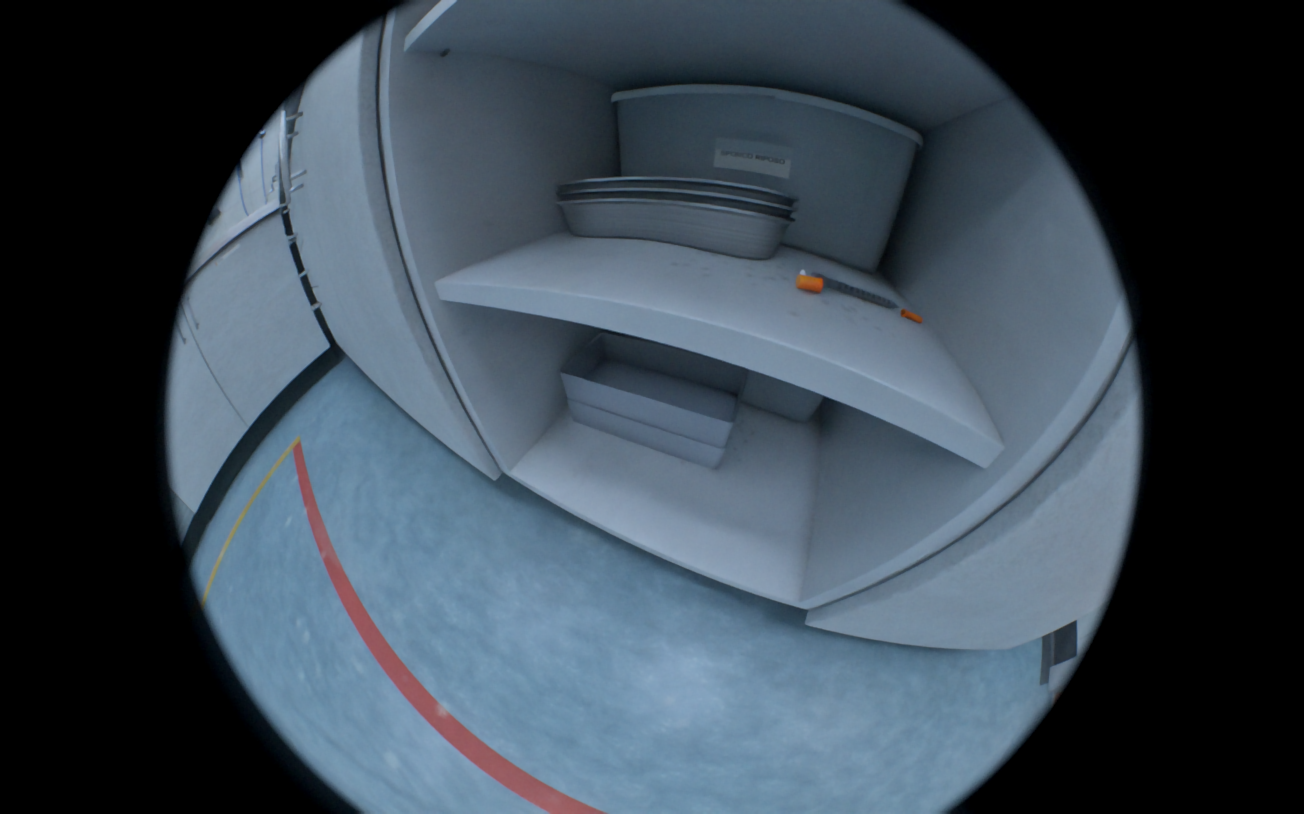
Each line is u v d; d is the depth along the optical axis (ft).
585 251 0.683
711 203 0.579
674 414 1.127
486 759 0.534
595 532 1.473
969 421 0.269
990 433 0.253
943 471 0.402
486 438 1.070
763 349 0.376
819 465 1.302
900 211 0.735
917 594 0.414
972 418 0.275
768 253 0.669
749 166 0.768
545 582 1.256
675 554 1.008
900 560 0.463
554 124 0.638
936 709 0.511
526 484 1.214
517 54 0.303
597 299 0.441
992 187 0.177
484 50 0.225
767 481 1.240
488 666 0.902
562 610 1.165
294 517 1.097
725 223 0.603
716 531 1.075
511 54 0.293
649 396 1.366
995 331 0.278
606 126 0.837
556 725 0.752
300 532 1.040
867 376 0.322
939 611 0.420
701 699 0.882
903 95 0.237
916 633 0.561
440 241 0.562
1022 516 0.184
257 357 1.229
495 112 0.438
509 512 1.513
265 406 1.504
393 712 0.536
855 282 0.692
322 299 1.500
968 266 0.350
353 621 0.810
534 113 0.544
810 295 0.520
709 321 0.388
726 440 1.129
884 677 0.795
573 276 0.522
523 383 1.143
